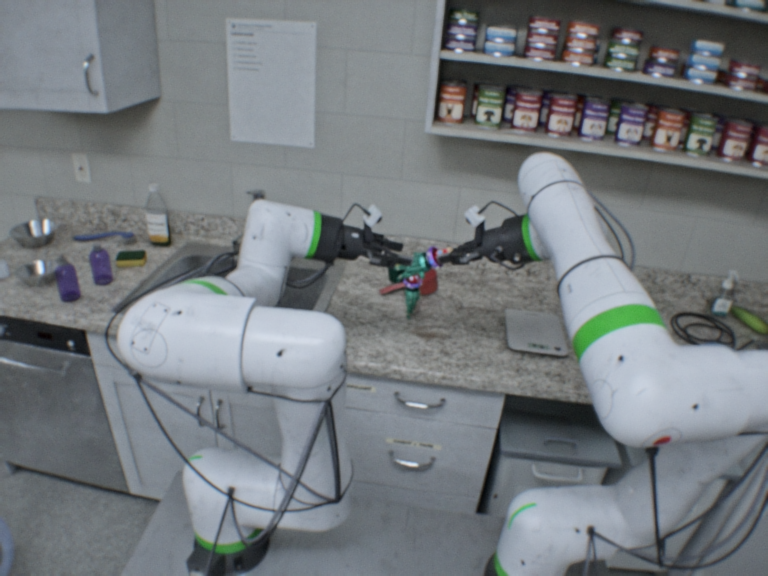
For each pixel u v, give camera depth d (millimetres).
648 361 610
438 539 1103
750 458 1479
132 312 650
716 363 614
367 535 1101
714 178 1642
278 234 1051
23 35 1423
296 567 1023
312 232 1075
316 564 1032
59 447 1848
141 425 1716
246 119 1780
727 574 1651
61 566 1714
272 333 640
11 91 1503
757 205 1657
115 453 1805
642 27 1463
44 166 1978
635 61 1350
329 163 1816
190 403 1629
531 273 1876
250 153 1839
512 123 1504
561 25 1498
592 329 676
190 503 924
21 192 2050
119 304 1557
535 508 885
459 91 1465
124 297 1603
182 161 1888
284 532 1093
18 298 1551
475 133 1454
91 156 1929
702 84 1309
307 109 1736
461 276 1876
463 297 1744
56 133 1904
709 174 1639
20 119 1896
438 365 1412
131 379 1610
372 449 1594
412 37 1587
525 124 1477
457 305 1696
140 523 1914
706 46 1291
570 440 1545
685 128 1505
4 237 2172
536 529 866
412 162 1773
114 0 1429
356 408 1525
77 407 1722
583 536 867
